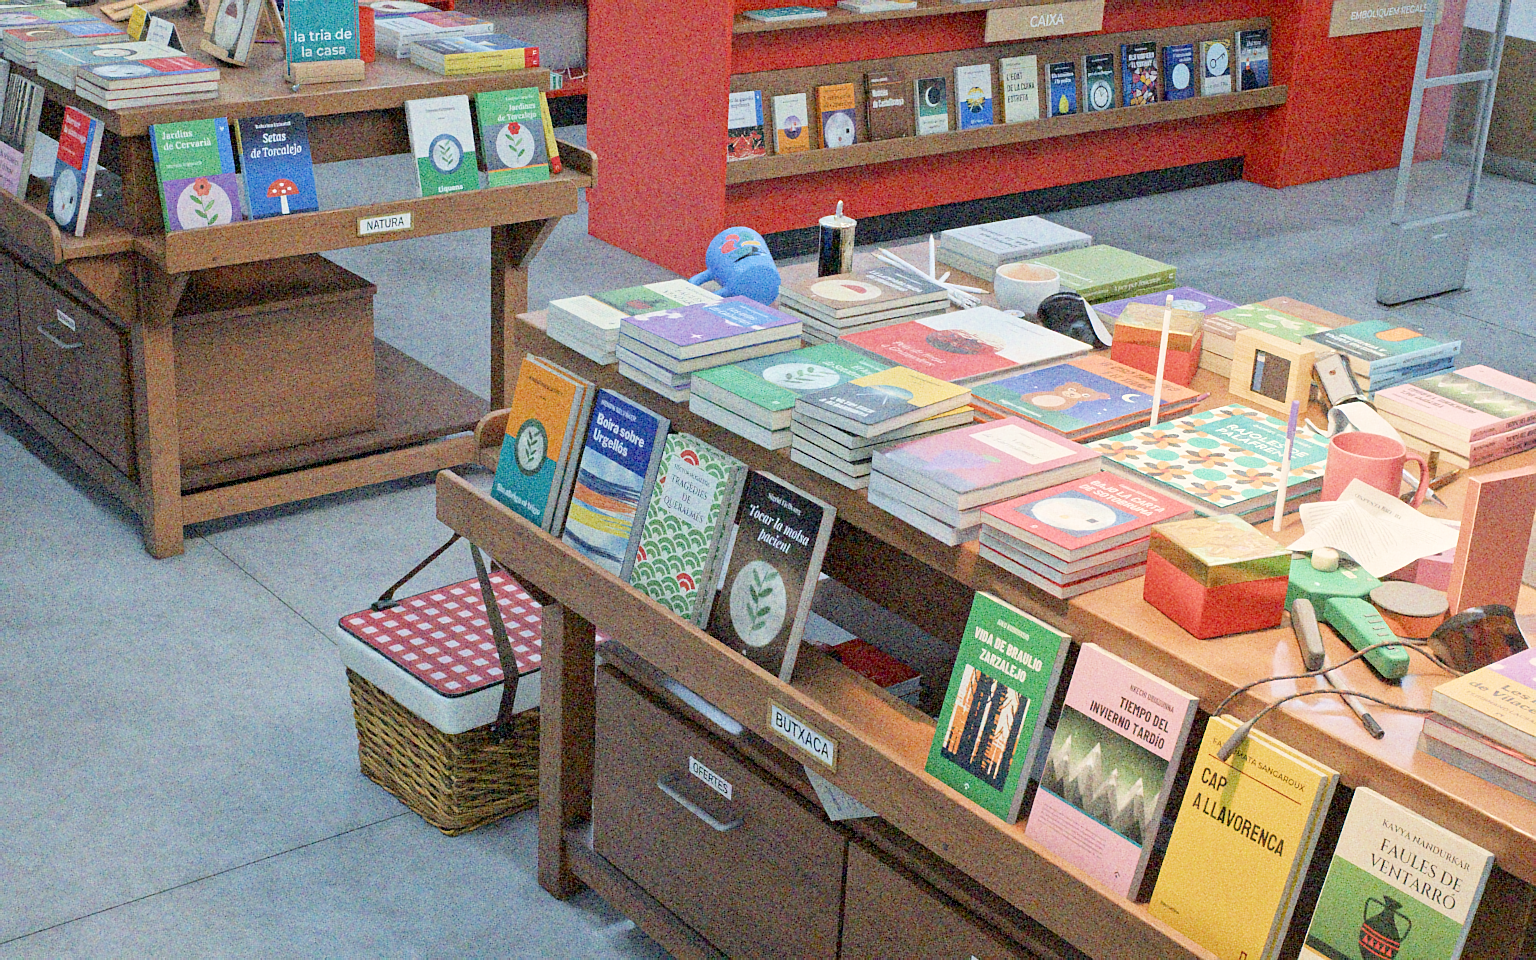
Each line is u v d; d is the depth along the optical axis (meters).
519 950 3.094
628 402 2.716
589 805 3.189
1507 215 7.254
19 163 4.143
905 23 6.311
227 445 4.377
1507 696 1.910
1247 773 1.991
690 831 2.896
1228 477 2.404
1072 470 2.363
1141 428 2.591
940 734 2.290
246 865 3.258
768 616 2.493
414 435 4.575
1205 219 7.004
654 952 3.106
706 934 2.916
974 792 2.251
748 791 2.768
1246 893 1.985
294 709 3.708
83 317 4.296
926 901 2.521
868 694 2.475
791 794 2.709
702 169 5.961
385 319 5.649
